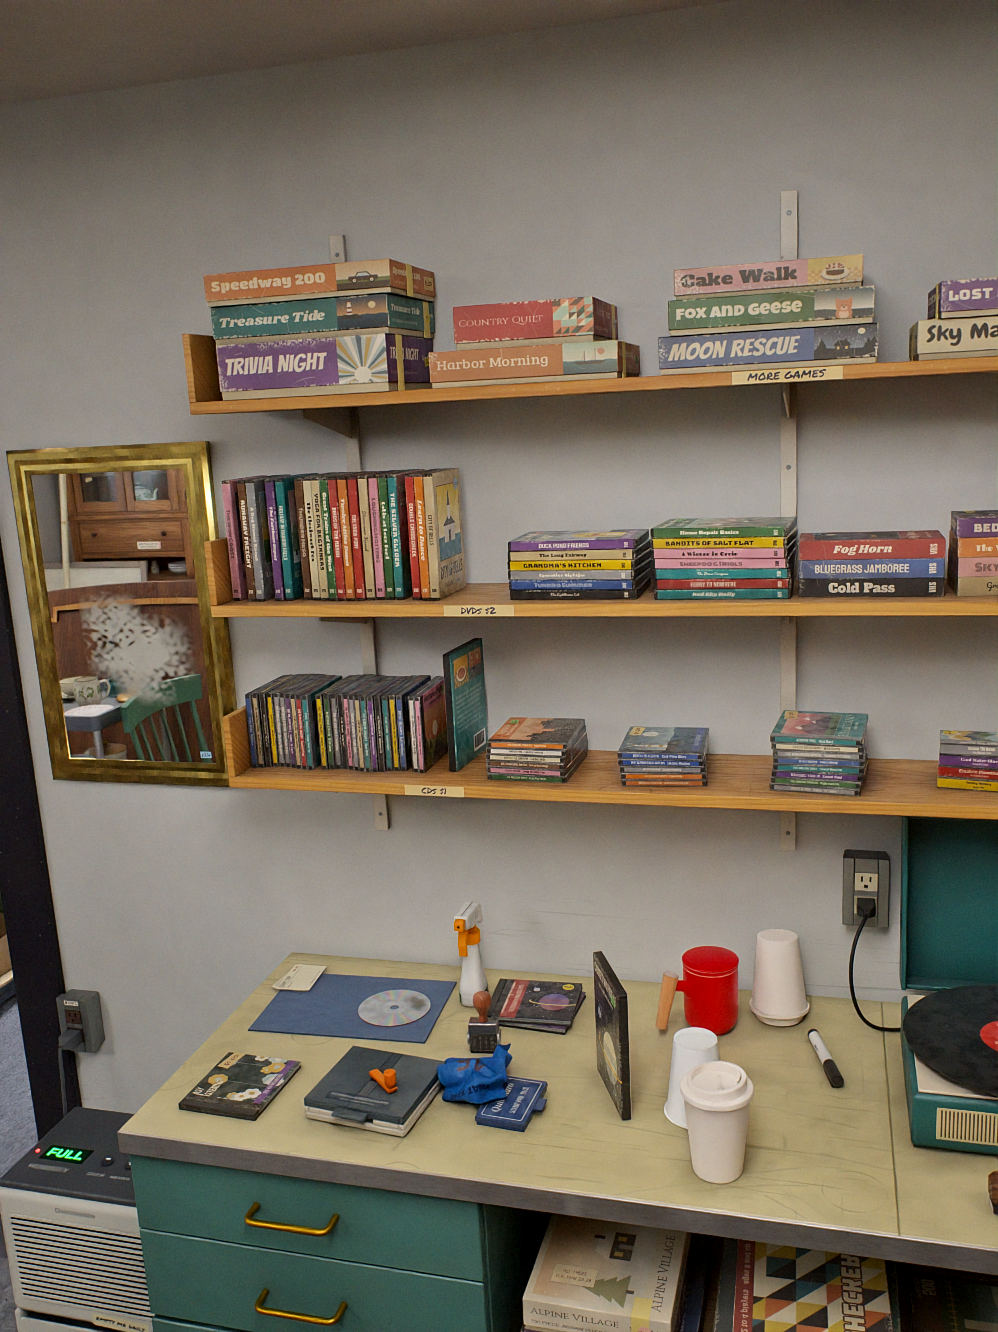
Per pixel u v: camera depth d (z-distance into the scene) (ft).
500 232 5.890
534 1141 5.167
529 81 5.694
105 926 7.520
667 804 5.557
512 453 6.124
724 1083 4.825
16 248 6.627
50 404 6.789
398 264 5.450
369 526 5.801
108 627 6.944
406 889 6.870
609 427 5.960
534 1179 4.913
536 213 5.823
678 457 5.901
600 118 5.645
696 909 6.413
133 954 7.510
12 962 7.709
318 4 5.145
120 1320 6.624
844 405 5.637
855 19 5.265
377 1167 5.054
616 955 6.603
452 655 5.945
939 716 5.840
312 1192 5.235
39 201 6.525
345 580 5.875
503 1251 5.376
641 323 5.805
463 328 5.362
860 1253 4.532
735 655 6.046
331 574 5.898
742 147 5.506
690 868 6.370
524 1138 5.192
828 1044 5.815
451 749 6.034
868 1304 5.052
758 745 6.118
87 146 6.377
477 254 5.945
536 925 6.695
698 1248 5.919
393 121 5.910
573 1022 6.147
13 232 6.610
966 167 5.277
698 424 5.839
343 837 6.906
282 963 6.985
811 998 6.265
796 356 4.970
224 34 5.477
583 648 6.256
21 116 6.441
